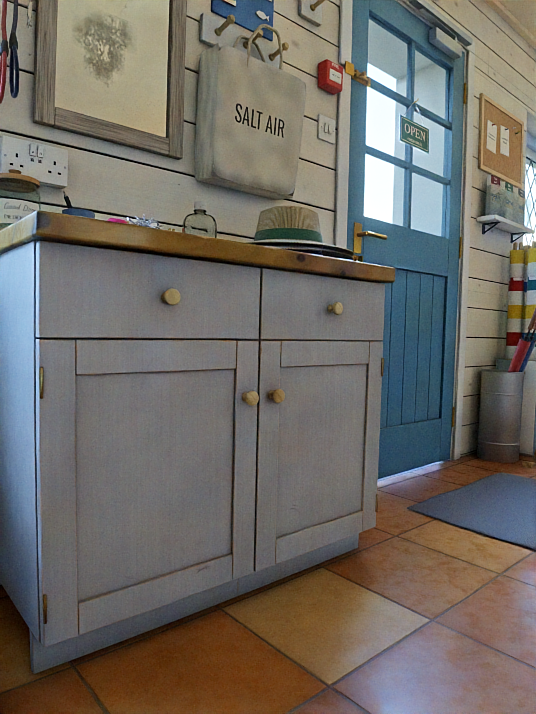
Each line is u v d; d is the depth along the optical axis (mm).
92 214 1200
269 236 1332
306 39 1727
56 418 828
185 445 1002
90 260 849
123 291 891
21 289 866
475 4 2457
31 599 871
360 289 1311
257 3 1571
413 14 2122
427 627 1067
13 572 958
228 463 1074
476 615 1114
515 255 2680
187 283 975
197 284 990
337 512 1316
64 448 839
